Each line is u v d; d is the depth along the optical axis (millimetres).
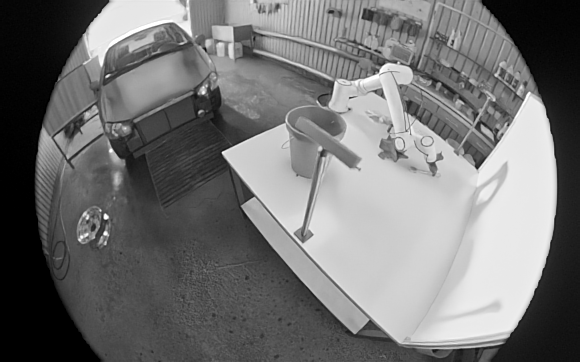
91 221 1255
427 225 848
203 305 1143
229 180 1854
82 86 1269
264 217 1379
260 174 971
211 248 1427
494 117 1375
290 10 2755
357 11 1984
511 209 449
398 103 875
